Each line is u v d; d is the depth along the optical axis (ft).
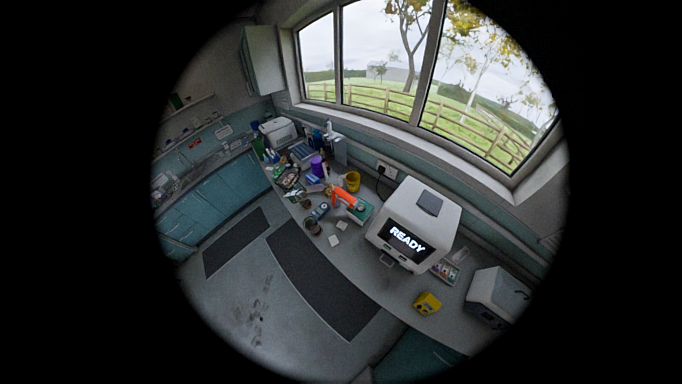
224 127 3.670
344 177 2.890
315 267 3.799
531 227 0.867
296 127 4.526
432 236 1.157
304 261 3.903
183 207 2.236
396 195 1.531
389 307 1.215
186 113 1.963
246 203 5.116
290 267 3.671
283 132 3.603
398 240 1.372
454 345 0.659
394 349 1.672
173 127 1.704
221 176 3.424
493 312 0.678
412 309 1.167
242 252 3.661
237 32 1.690
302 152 2.980
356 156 3.037
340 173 2.980
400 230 1.337
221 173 3.383
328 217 2.188
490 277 0.987
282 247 4.151
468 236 1.850
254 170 4.653
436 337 0.814
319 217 2.094
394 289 1.394
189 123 2.239
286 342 1.791
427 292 1.214
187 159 2.594
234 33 1.639
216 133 3.468
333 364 1.493
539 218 0.744
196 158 3.052
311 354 1.656
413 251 1.275
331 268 3.830
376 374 1.084
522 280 0.980
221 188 3.582
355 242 1.899
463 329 0.796
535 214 0.789
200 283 2.096
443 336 0.801
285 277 3.391
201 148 3.116
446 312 1.051
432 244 1.140
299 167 2.892
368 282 1.474
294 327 2.226
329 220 2.148
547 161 0.618
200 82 1.854
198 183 2.584
